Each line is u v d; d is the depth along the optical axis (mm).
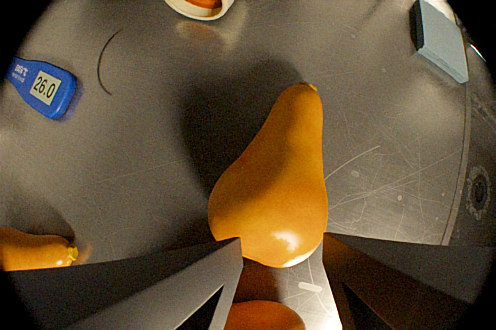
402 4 192
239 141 186
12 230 151
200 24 189
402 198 186
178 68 187
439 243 185
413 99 189
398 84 189
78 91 186
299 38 189
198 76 187
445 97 189
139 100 186
